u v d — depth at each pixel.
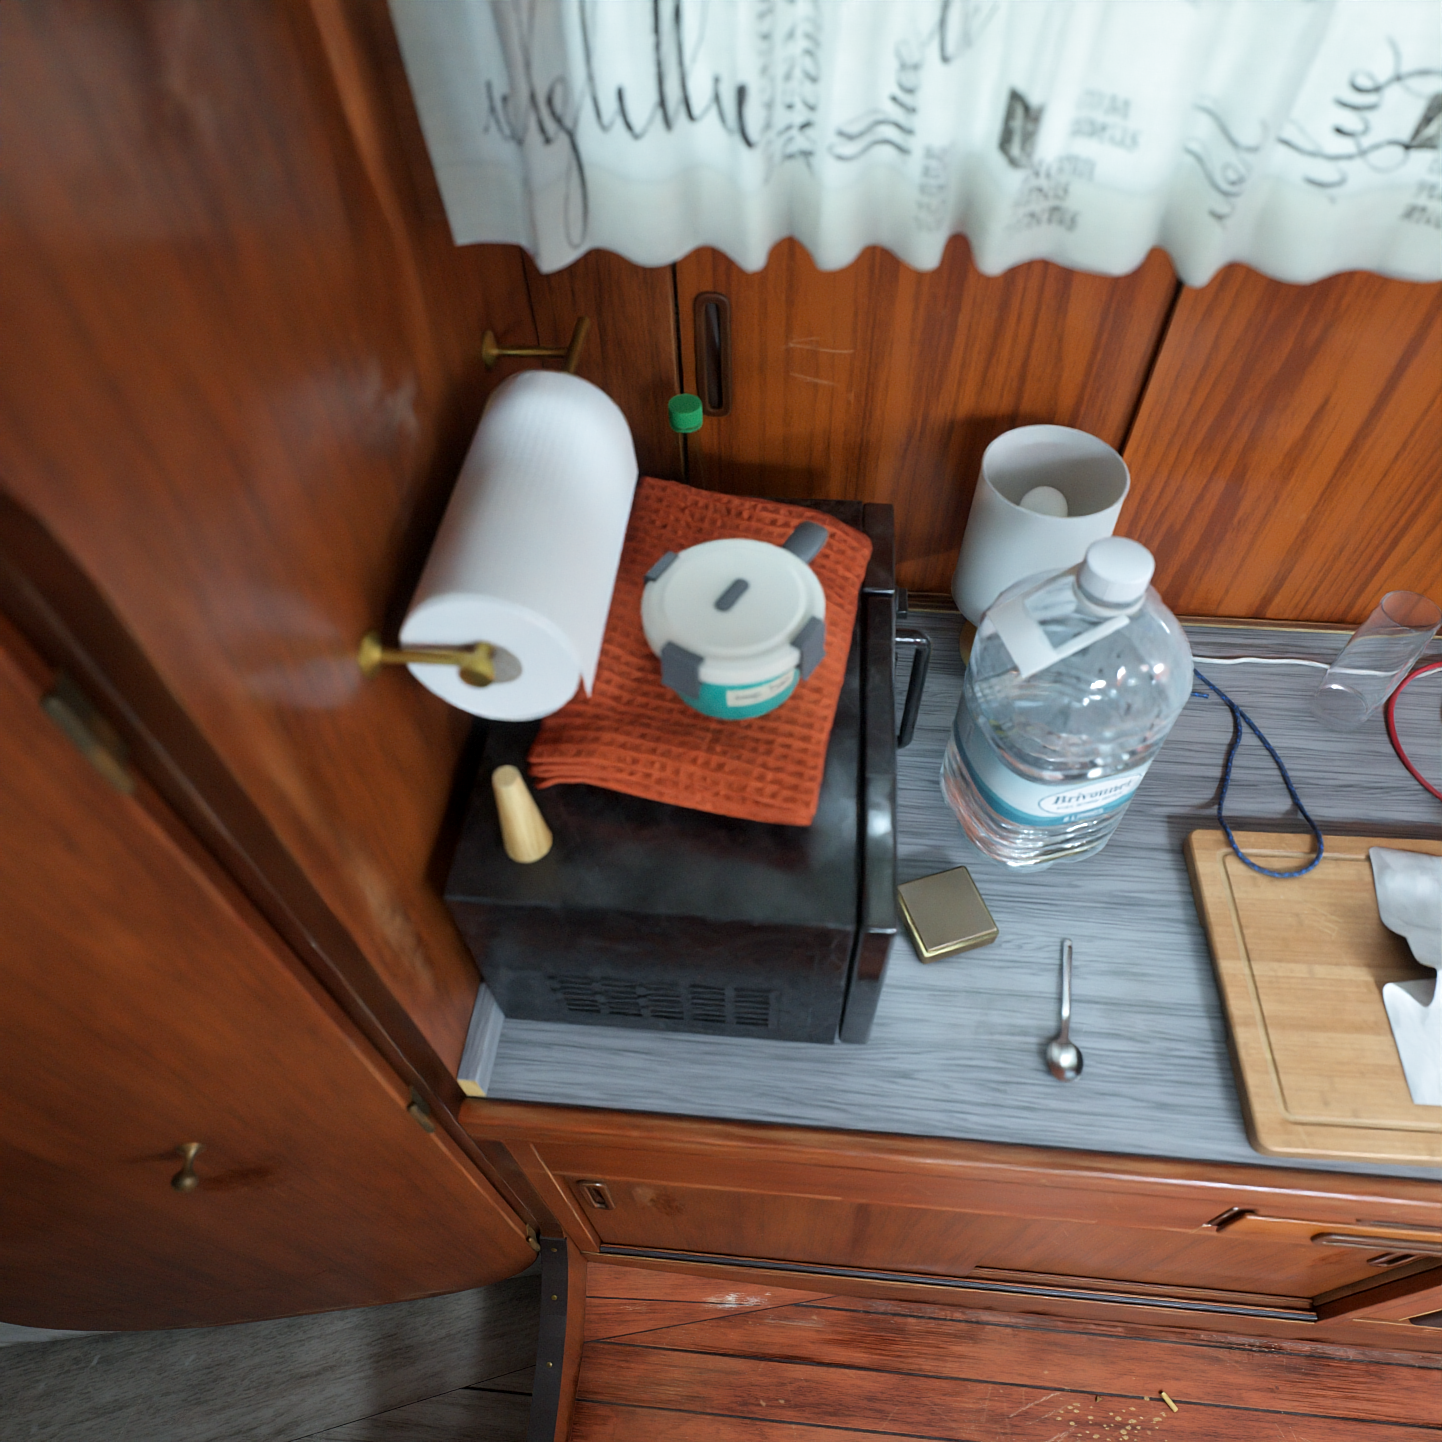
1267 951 0.925
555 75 0.549
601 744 0.733
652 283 0.910
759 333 0.961
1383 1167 0.835
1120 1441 1.462
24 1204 0.935
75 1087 0.731
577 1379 1.514
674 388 0.995
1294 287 0.865
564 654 0.632
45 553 0.373
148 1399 1.515
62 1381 1.531
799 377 0.995
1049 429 0.975
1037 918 0.973
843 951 0.737
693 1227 1.320
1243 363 0.925
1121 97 0.534
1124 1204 0.985
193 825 0.527
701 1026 0.883
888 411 1.017
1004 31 0.527
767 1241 1.351
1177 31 0.497
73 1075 0.714
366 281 0.597
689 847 0.746
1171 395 0.957
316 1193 1.019
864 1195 1.050
